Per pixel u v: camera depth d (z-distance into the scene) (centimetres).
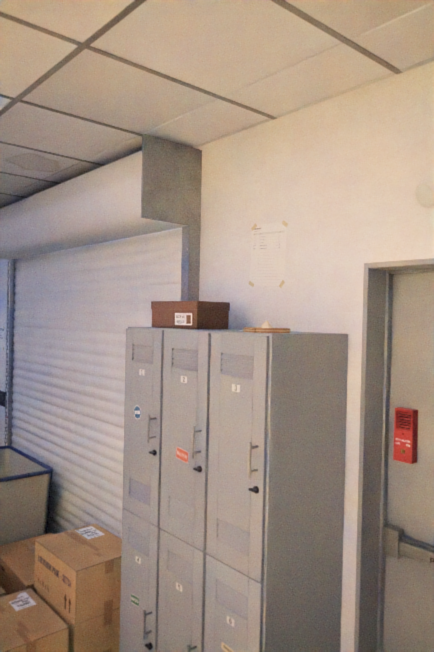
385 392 208.2
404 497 205.4
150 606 229.0
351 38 169.6
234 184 257.8
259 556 179.7
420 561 193.7
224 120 241.9
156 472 226.5
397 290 208.4
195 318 224.2
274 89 208.1
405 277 205.9
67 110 234.2
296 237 227.7
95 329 352.2
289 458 185.8
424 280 200.0
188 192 271.5
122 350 326.3
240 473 187.1
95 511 351.4
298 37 169.4
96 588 259.0
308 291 222.5
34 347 432.7
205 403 202.1
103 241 338.6
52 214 334.4
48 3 153.5
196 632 205.0
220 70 193.1
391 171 193.7
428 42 170.3
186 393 211.1
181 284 276.9
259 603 179.5
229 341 192.1
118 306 330.0
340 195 210.6
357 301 204.2
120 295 328.3
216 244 267.5
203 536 202.3
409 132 188.4
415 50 175.5
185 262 274.6
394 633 208.1
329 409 199.9
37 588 282.5
